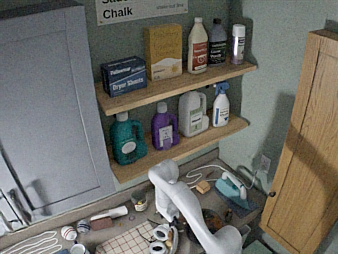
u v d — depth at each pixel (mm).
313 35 849
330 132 886
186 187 781
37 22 588
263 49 1252
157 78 1097
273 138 1340
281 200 1195
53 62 663
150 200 1465
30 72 631
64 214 1213
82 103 757
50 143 742
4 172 662
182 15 1217
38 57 631
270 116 1323
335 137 870
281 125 1271
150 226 1288
